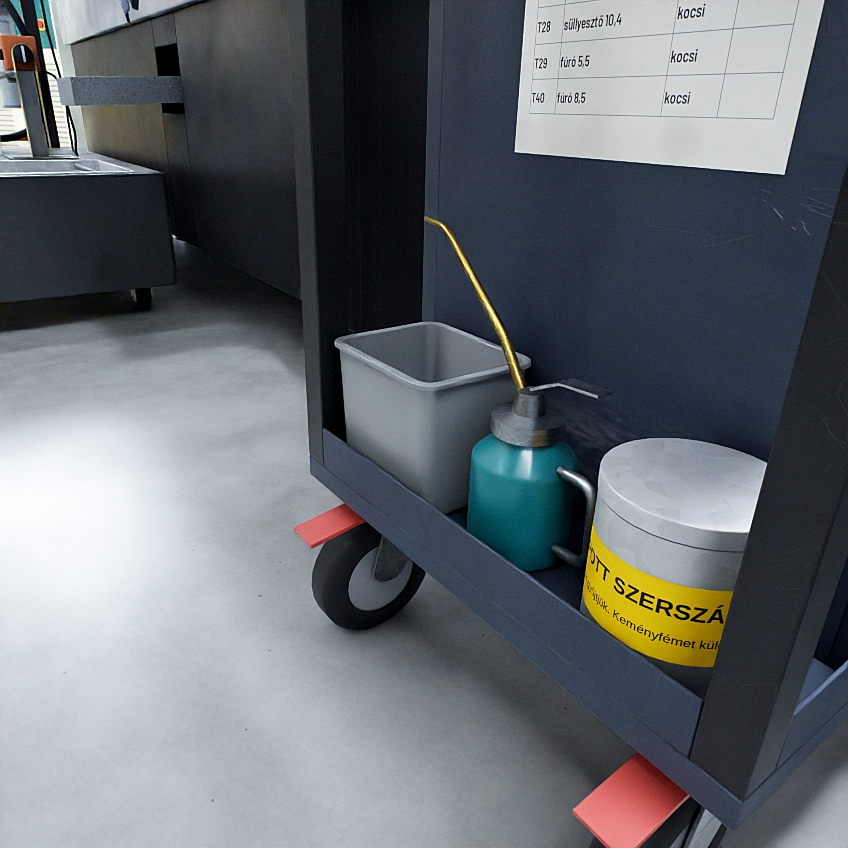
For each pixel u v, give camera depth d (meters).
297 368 1.381
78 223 1.514
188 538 0.826
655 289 0.447
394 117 1.113
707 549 0.336
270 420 1.146
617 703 0.380
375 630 0.688
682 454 0.400
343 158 0.529
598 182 0.464
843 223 0.233
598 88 0.447
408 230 1.205
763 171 0.374
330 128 0.514
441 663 0.649
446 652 0.663
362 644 0.670
